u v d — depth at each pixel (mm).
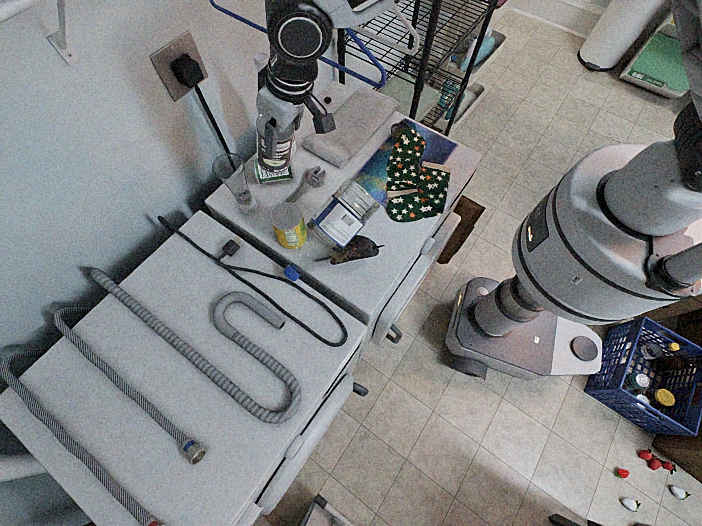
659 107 2253
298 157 971
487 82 2344
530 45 2514
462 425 1448
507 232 1846
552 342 1359
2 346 796
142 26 677
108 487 622
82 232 808
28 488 732
